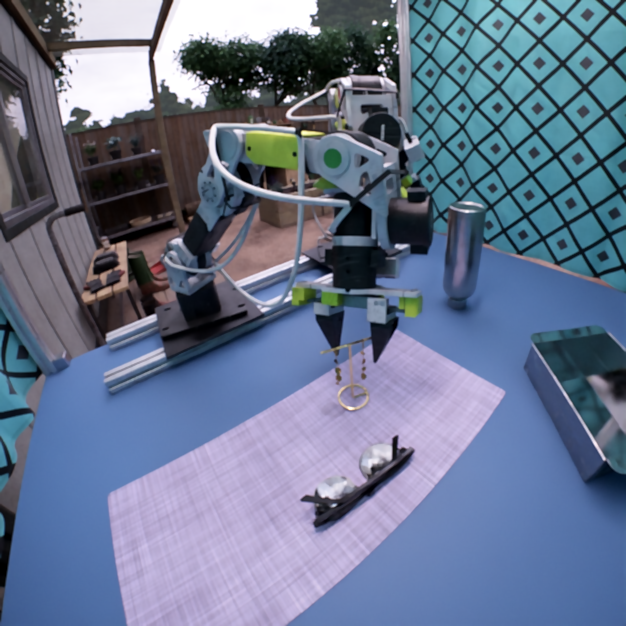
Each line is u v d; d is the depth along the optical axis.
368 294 0.350
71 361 0.431
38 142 1.155
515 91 0.642
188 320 0.501
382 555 0.204
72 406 0.335
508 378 0.399
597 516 0.194
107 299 2.067
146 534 0.198
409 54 0.809
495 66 0.661
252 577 0.180
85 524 0.189
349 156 0.272
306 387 0.414
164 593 0.152
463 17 0.662
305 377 0.435
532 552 0.183
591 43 0.462
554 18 0.498
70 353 0.930
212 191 0.351
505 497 0.241
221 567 0.184
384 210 0.284
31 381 0.356
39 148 1.164
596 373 0.371
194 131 4.304
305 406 0.381
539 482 0.247
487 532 0.211
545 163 0.664
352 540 0.218
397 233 0.305
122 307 1.679
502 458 0.284
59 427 0.294
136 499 0.231
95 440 0.291
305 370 0.449
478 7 0.606
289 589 0.173
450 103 0.807
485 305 0.585
